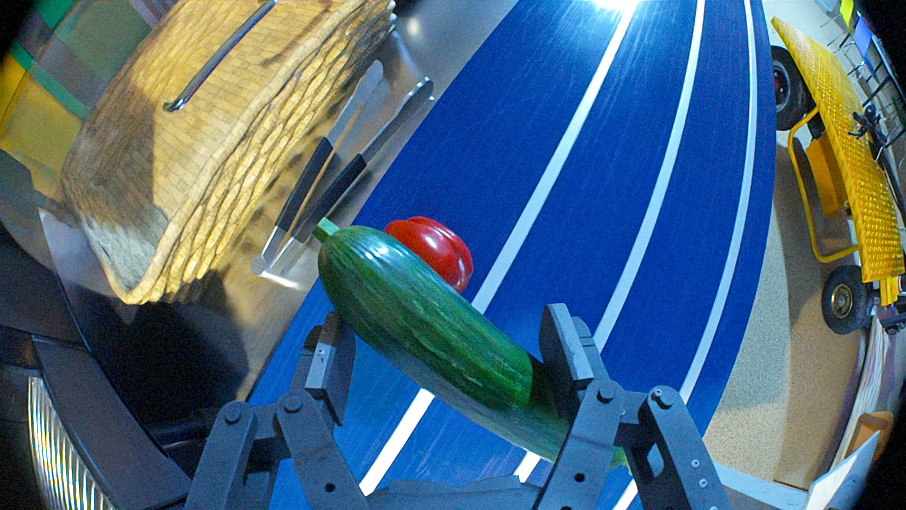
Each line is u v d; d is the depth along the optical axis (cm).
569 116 29.6
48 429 10.3
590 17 32.9
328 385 10.0
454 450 23.5
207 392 27.3
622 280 25.6
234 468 7.0
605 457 7.0
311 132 33.1
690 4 33.8
